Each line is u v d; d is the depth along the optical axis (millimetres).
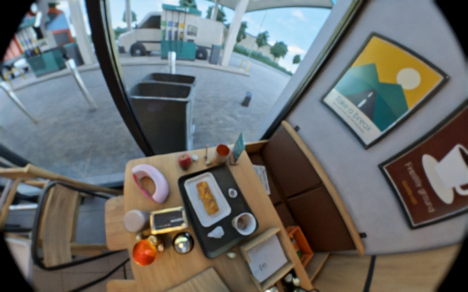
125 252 466
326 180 544
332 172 554
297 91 661
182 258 253
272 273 265
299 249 575
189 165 464
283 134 843
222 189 470
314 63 493
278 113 917
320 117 591
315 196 615
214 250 302
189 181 431
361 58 275
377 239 243
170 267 219
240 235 364
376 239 248
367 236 300
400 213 176
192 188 426
